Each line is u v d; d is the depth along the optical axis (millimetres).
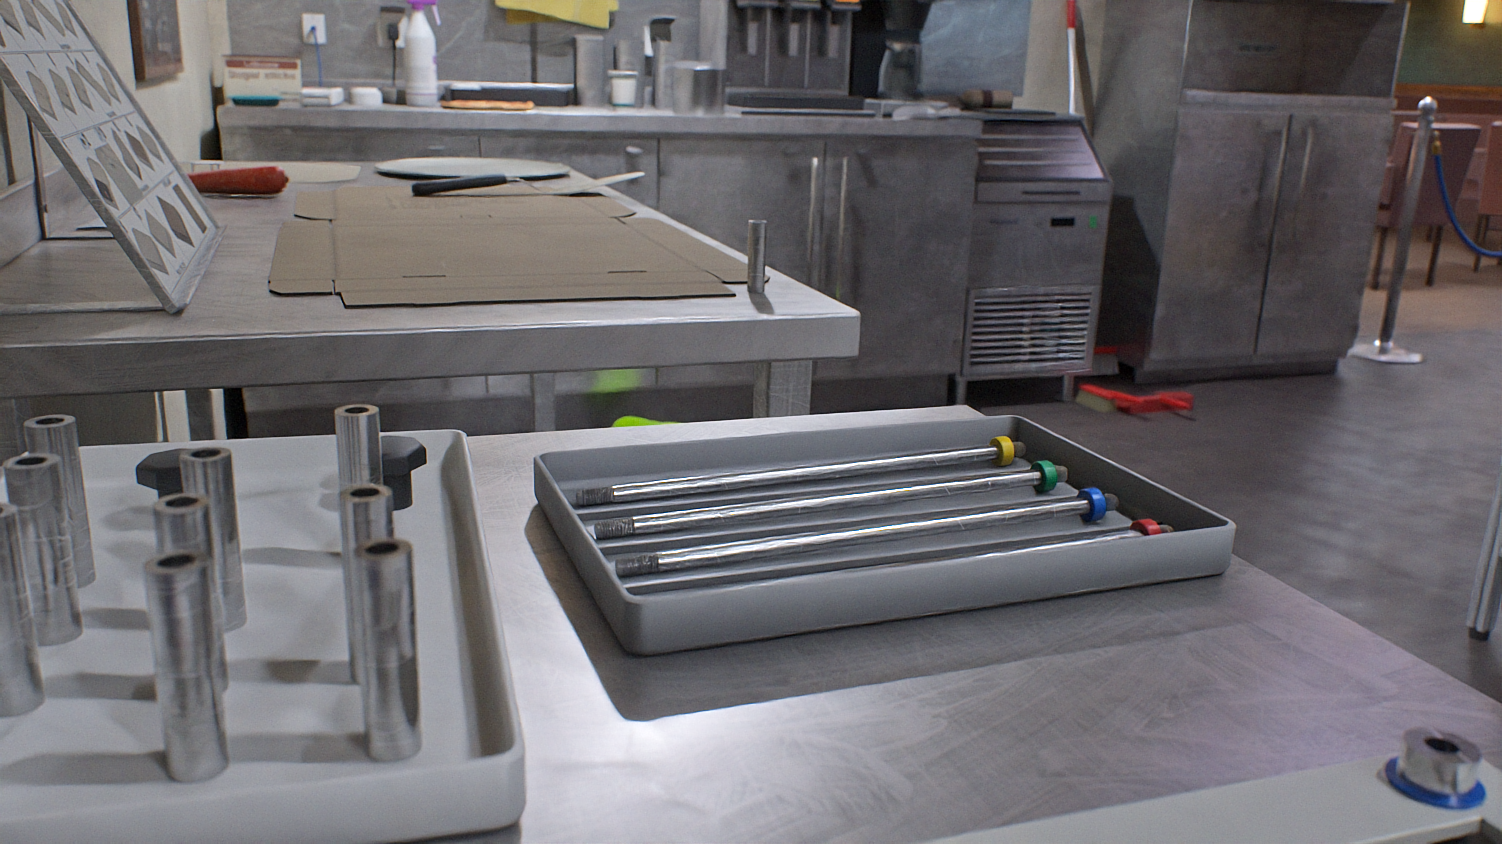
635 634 417
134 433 1802
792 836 327
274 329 884
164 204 1118
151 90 2217
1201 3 4476
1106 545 478
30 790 328
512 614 450
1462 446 3734
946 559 479
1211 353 4339
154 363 853
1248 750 376
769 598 430
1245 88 4639
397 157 3135
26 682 364
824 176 3525
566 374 3441
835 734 377
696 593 420
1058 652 435
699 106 3375
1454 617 2536
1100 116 4437
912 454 603
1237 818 319
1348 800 329
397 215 1481
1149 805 323
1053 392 4194
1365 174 4336
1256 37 4591
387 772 310
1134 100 4246
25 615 360
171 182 1215
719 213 3452
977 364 3905
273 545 494
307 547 493
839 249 3552
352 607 381
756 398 1073
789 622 436
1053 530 539
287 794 303
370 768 344
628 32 3861
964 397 3973
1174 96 4045
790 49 3671
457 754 352
